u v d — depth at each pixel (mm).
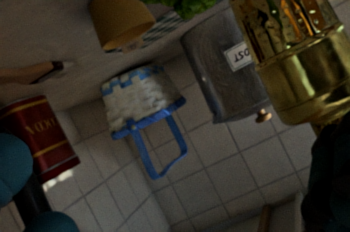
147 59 966
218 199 1253
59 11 377
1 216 751
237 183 1231
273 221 1119
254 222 1183
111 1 384
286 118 443
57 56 526
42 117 682
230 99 843
